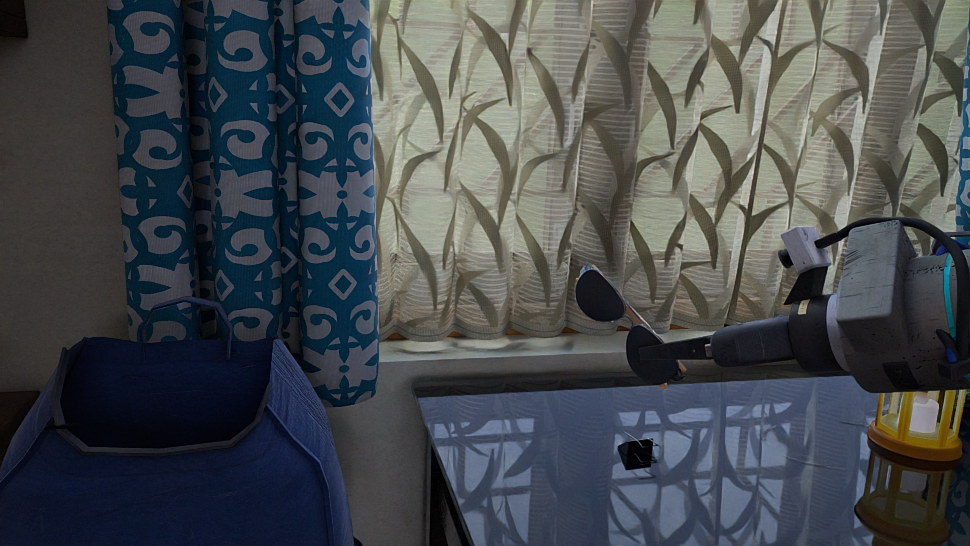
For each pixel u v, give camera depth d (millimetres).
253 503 563
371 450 1061
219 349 679
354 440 1052
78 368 632
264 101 780
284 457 574
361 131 815
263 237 807
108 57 879
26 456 536
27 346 928
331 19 771
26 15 852
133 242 784
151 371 662
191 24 874
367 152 830
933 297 505
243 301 813
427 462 1023
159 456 546
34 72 866
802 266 591
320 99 786
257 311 821
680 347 656
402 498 1088
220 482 552
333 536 598
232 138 774
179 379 670
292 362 635
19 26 826
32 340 928
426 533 1042
